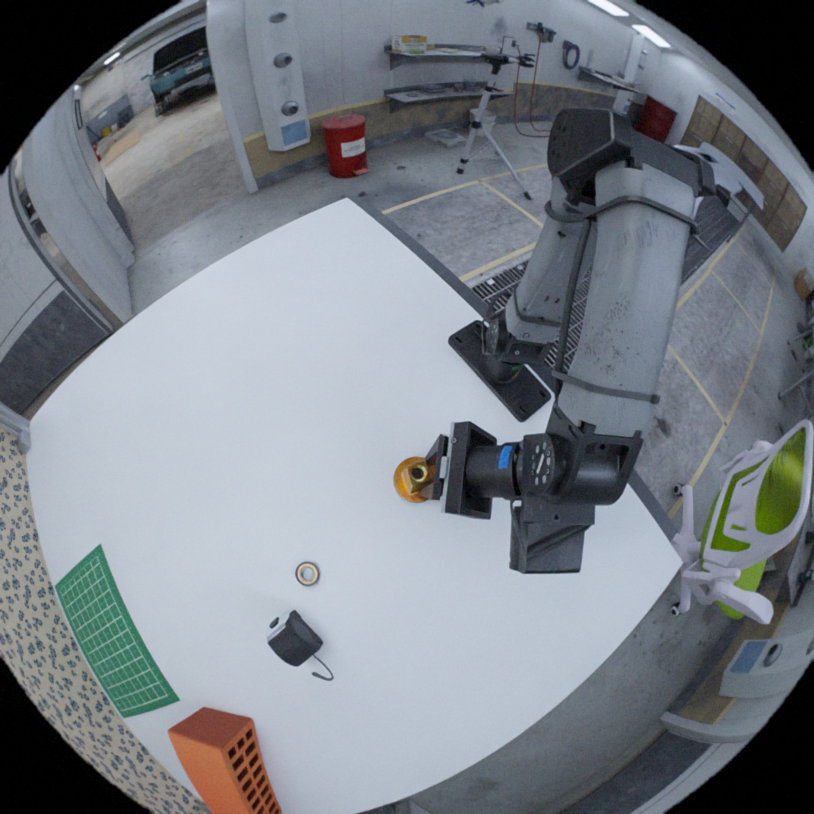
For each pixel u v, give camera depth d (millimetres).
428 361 544
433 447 401
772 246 2642
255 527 440
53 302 1095
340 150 1882
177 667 347
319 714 344
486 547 441
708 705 653
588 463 207
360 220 675
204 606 392
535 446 250
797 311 2123
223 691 343
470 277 1743
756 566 722
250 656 370
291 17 840
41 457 449
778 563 984
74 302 1216
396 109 1977
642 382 181
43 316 1091
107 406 499
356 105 1868
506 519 455
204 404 506
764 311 1935
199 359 537
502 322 412
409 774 306
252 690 350
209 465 470
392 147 2323
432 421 506
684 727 655
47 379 1399
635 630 1097
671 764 488
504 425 507
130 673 322
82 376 522
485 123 2338
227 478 464
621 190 142
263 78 1247
